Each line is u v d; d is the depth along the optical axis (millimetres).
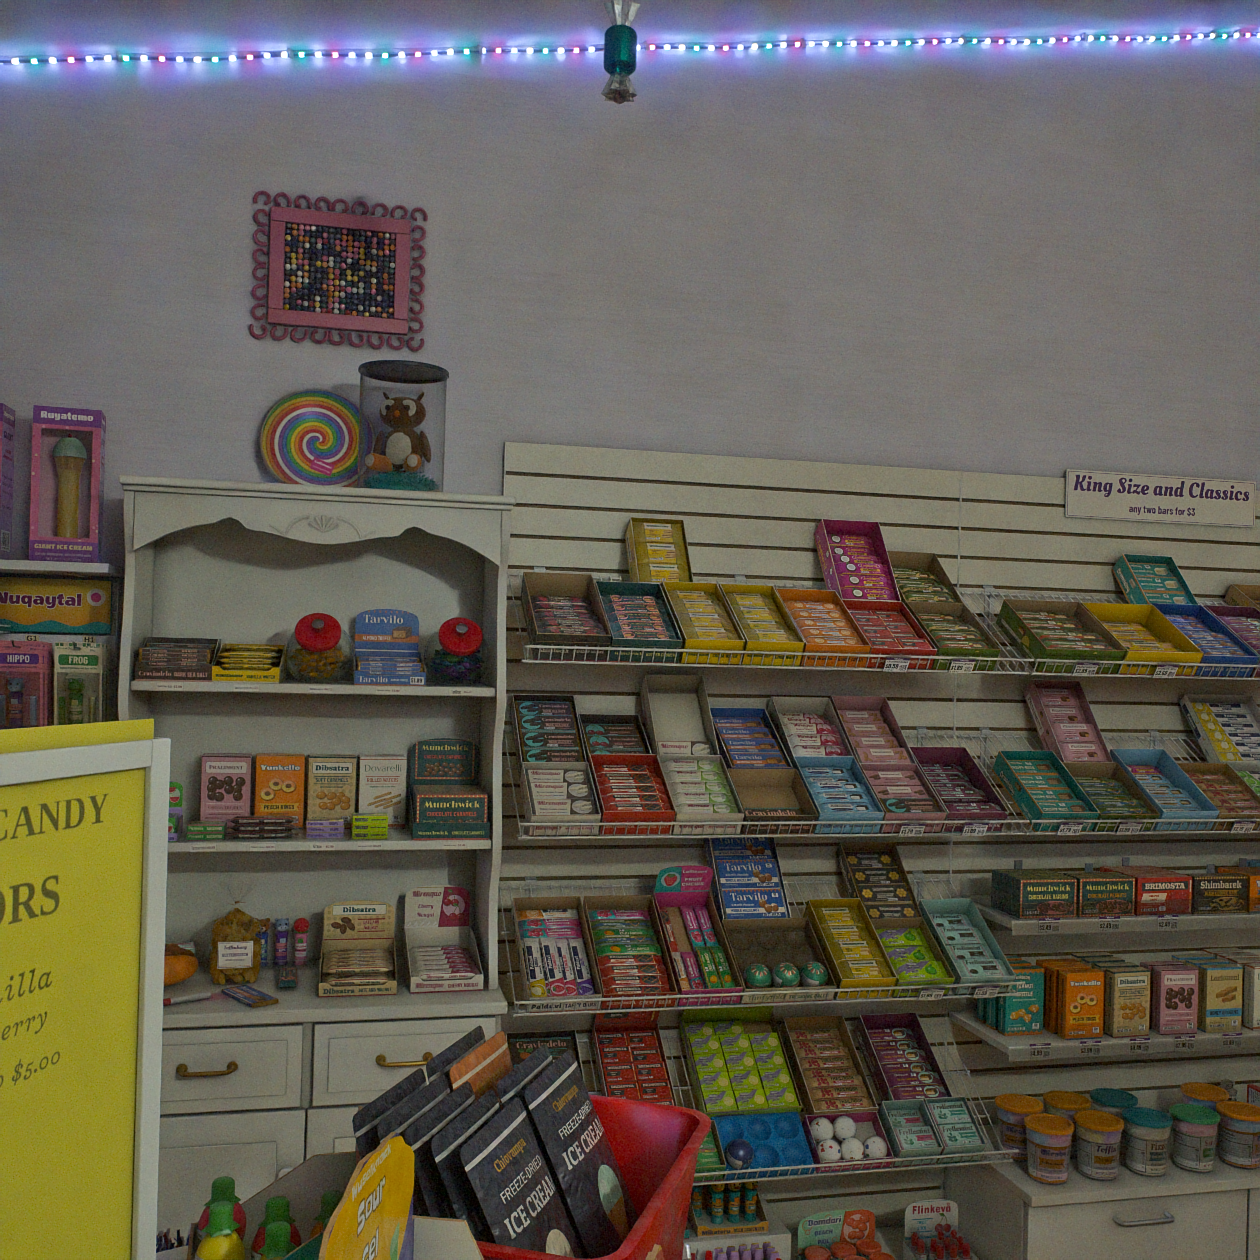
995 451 3334
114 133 2822
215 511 2570
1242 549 3490
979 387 3322
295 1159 2515
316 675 2707
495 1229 856
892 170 3263
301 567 2908
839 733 3079
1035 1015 3095
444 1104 932
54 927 503
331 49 2932
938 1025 3265
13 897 482
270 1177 2499
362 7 2755
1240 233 3508
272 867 2895
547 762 2804
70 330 2802
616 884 3077
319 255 2911
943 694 3279
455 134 2999
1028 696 3303
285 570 2900
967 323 3314
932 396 3291
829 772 2967
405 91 2972
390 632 2908
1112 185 3413
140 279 2836
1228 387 3500
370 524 2642
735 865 3044
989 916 3093
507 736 3013
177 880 2847
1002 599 3318
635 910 2963
